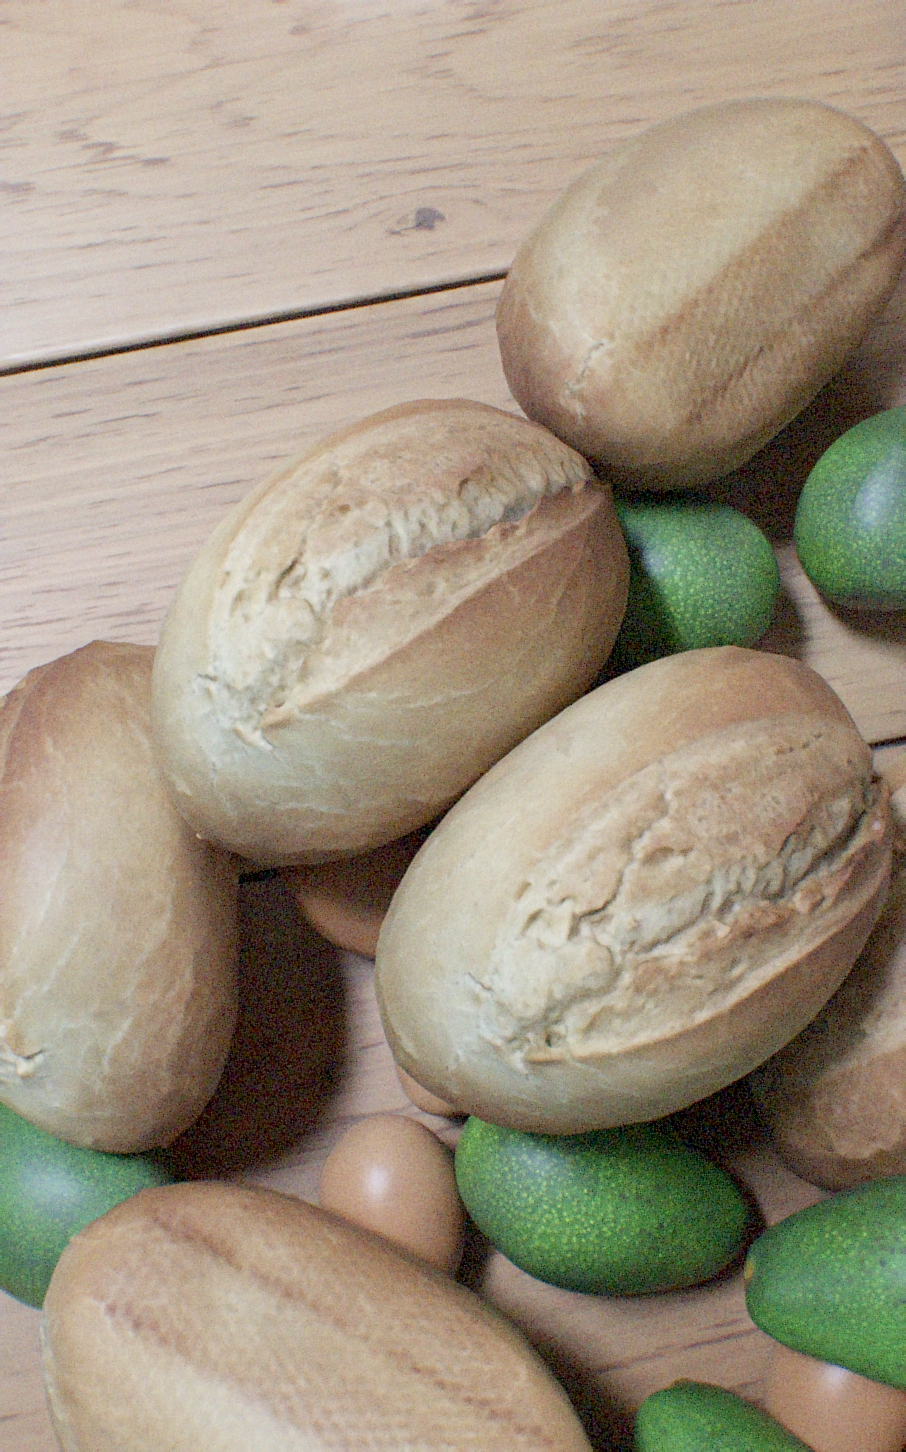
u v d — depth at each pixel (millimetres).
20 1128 474
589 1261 464
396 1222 476
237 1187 446
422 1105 497
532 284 474
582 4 596
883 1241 440
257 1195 445
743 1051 400
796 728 416
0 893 430
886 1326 434
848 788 420
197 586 421
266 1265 429
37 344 571
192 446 563
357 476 422
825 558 514
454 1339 426
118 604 553
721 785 397
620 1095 397
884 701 548
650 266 471
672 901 388
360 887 494
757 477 562
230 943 451
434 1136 495
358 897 494
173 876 438
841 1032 458
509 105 589
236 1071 524
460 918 395
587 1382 507
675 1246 473
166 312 573
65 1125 445
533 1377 422
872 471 506
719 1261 487
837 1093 462
